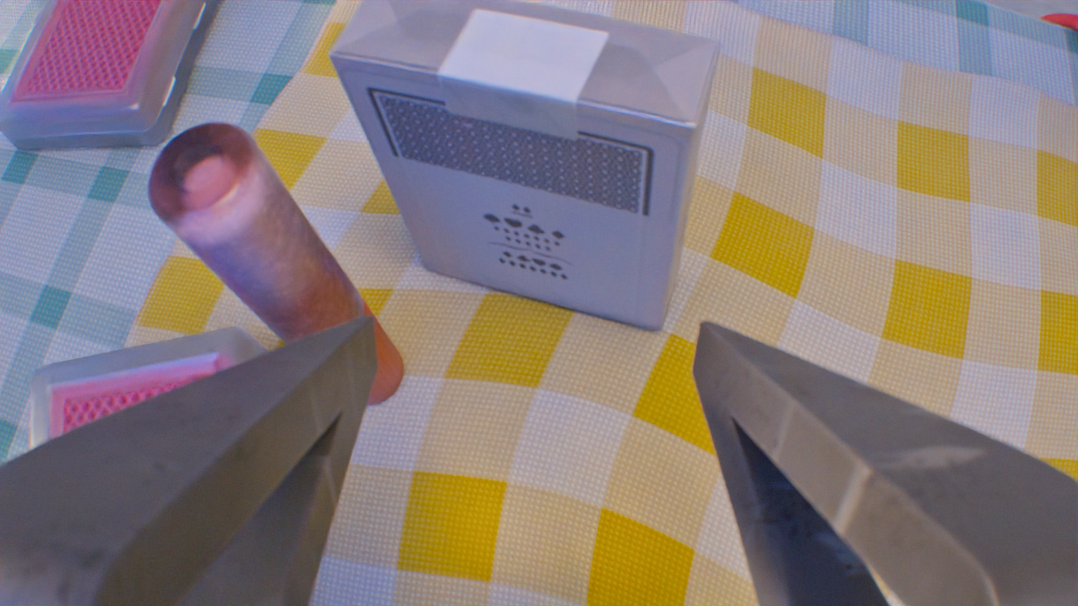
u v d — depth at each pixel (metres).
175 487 0.063
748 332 0.209
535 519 0.196
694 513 0.192
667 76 0.130
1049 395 0.197
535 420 0.206
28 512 0.056
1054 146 0.225
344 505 0.201
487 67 0.133
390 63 0.137
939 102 0.235
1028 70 0.240
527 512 0.197
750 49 0.247
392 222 0.231
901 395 0.200
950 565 0.057
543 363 0.211
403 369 0.211
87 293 0.231
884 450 0.074
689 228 0.223
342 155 0.241
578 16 0.137
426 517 0.198
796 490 0.101
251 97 0.255
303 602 0.095
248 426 0.077
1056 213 0.217
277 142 0.244
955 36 0.246
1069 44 0.243
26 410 0.217
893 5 0.253
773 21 0.250
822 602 0.090
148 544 0.057
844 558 0.094
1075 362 0.199
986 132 0.230
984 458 0.070
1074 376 0.198
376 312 0.219
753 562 0.101
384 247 0.228
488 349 0.214
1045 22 0.250
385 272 0.225
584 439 0.203
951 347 0.204
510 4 0.139
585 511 0.196
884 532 0.068
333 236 0.231
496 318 0.217
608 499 0.196
